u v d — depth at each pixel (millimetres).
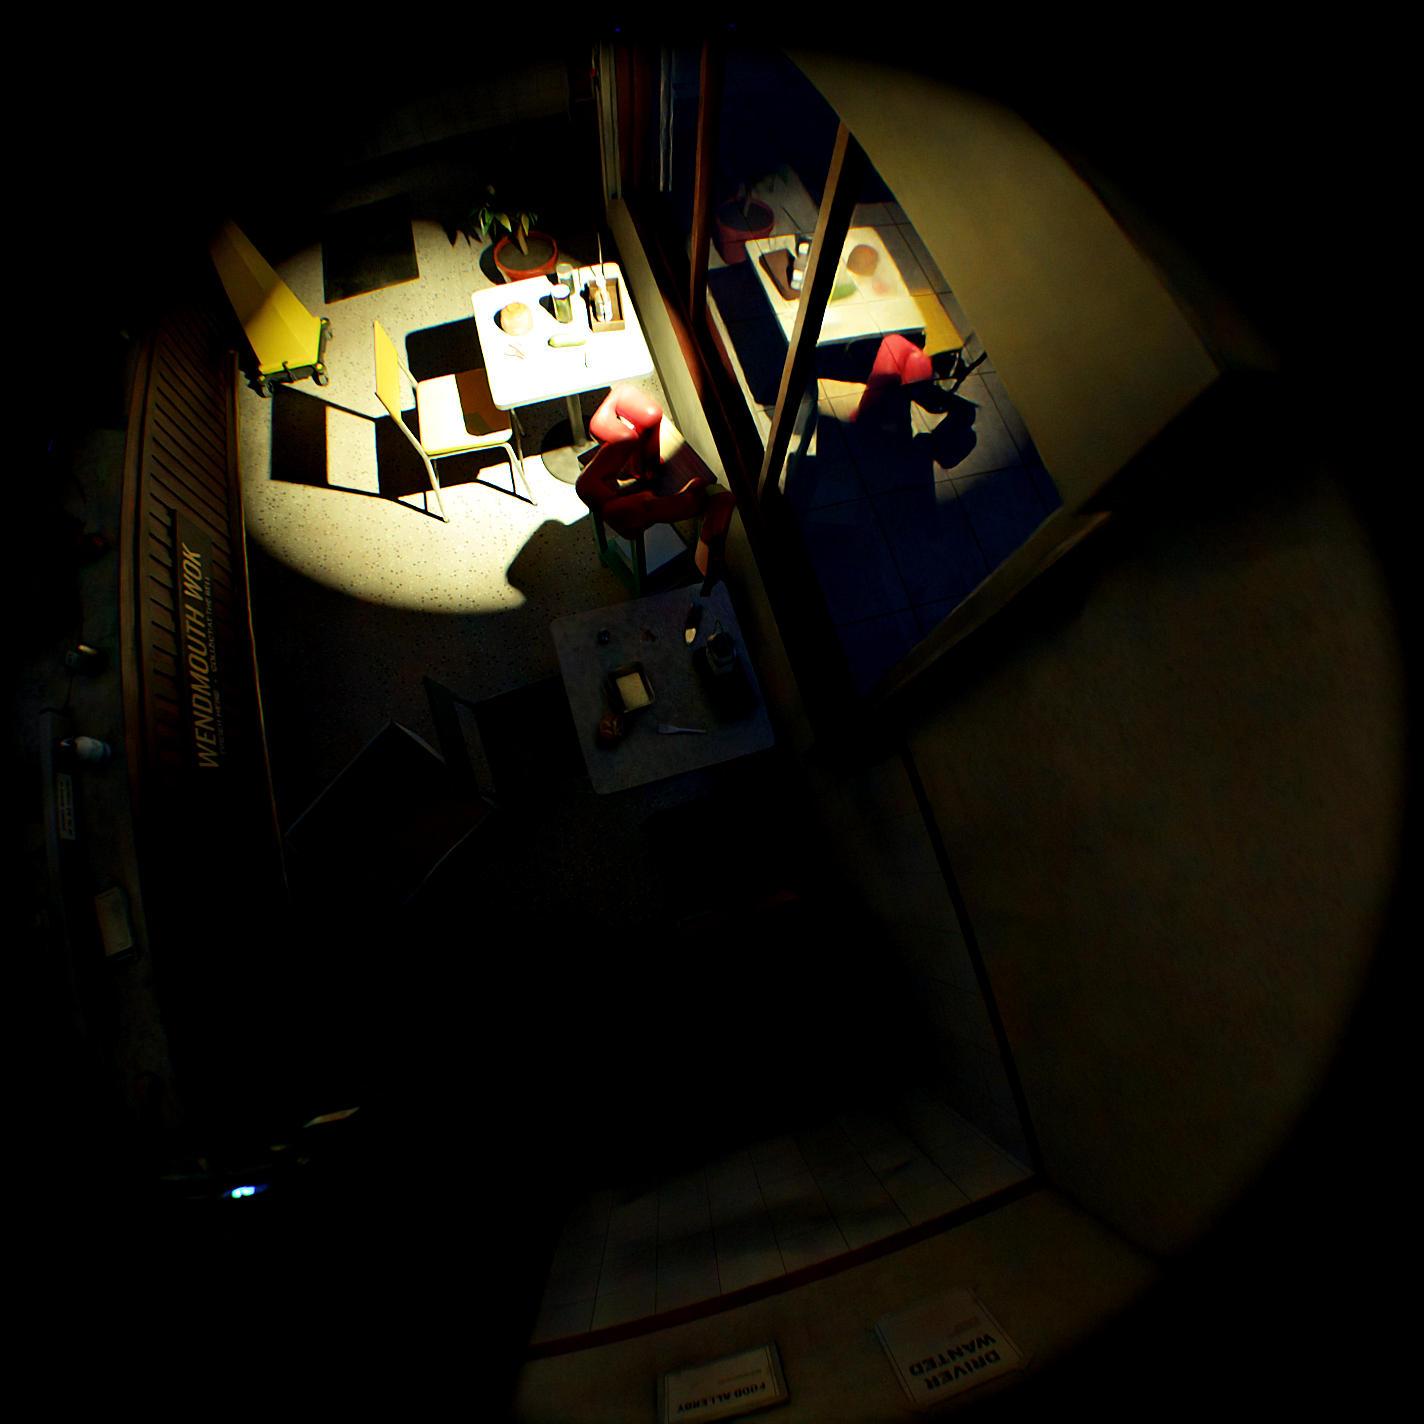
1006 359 571
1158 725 727
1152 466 490
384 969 2468
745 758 2728
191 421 2401
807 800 2540
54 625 1677
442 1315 951
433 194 3329
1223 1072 723
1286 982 607
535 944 2524
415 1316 873
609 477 1883
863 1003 2132
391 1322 805
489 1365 1017
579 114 3086
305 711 2661
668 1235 1565
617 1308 1291
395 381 2236
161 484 2140
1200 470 523
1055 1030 1133
